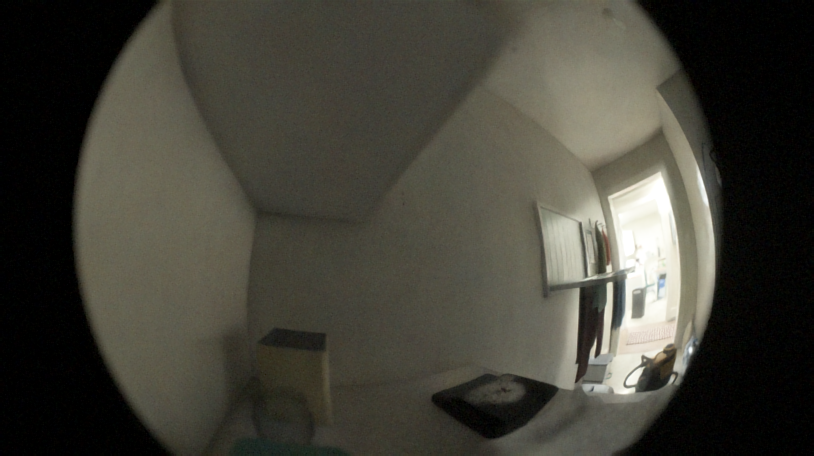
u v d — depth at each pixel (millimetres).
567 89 933
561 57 709
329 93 167
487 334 623
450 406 291
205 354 170
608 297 1278
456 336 581
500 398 268
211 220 236
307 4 75
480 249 709
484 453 110
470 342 592
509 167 936
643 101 558
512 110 1213
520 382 319
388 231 601
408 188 668
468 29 100
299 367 256
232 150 229
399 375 485
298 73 138
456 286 631
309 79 147
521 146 1073
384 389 417
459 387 378
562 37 566
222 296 272
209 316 212
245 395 242
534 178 1021
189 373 111
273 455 69
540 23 547
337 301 494
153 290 91
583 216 1270
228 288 301
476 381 401
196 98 121
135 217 69
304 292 470
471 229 718
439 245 650
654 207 2406
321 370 267
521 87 1064
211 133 183
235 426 132
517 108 1263
